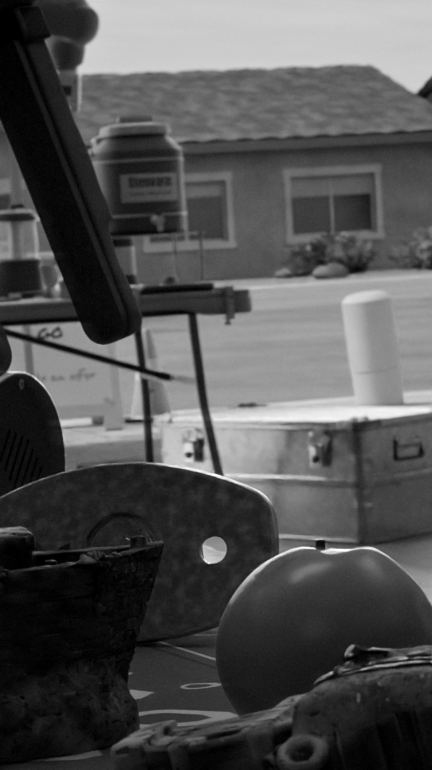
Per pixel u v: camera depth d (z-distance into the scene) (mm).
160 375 6032
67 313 5558
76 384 10606
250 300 5714
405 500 6333
